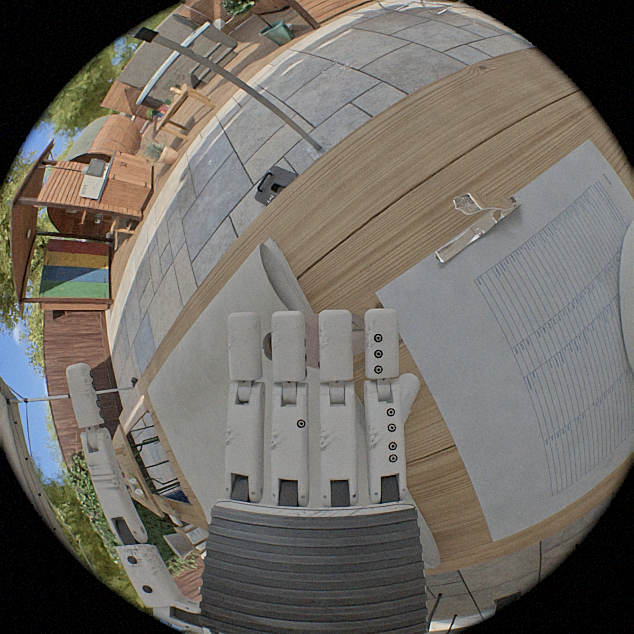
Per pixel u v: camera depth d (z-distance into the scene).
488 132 0.184
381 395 0.098
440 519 0.216
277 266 0.306
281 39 1.281
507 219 0.191
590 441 0.119
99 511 1.755
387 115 0.250
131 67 1.725
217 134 1.746
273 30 1.111
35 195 1.378
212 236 1.640
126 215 2.397
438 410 0.234
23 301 1.659
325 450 0.086
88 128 2.260
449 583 0.682
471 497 0.200
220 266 0.412
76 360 3.071
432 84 0.208
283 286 0.305
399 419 0.090
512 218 0.187
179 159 2.154
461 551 0.187
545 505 0.136
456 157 0.213
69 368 0.063
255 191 1.417
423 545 0.207
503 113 0.165
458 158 0.215
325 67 1.139
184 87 1.506
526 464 0.169
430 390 0.239
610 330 0.119
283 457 0.084
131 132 3.224
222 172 1.631
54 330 2.779
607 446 0.096
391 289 0.262
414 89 0.856
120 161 2.038
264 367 0.328
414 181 0.242
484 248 0.208
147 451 2.901
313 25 1.107
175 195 2.076
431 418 0.237
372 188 0.269
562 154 0.131
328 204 0.300
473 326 0.217
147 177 2.415
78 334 3.329
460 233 0.220
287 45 1.361
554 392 0.162
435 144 0.223
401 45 0.821
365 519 0.060
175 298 1.936
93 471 0.051
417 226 0.245
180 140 2.251
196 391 0.406
